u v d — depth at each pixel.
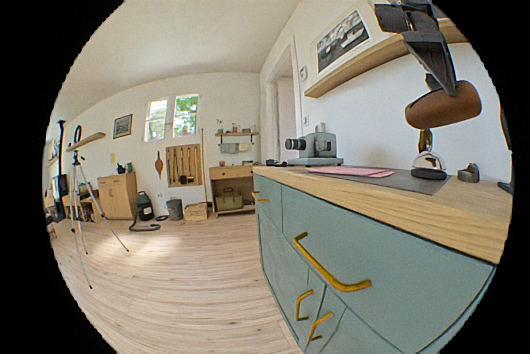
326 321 0.190
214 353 0.271
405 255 0.087
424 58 0.070
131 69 0.980
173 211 1.788
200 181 2.193
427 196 0.086
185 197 2.147
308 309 0.264
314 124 0.874
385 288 0.099
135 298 0.399
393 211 0.105
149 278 0.649
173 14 0.481
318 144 0.583
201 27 0.882
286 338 0.413
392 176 0.212
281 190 0.392
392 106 0.403
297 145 0.567
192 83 1.916
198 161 2.118
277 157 2.128
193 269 0.906
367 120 0.540
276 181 0.442
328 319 0.186
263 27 1.102
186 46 1.137
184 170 2.081
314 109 0.917
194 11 0.579
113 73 0.745
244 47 1.480
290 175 0.324
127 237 1.083
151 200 1.923
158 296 0.524
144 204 1.636
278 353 0.321
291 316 0.401
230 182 2.359
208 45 1.269
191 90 1.936
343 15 0.397
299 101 1.070
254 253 1.211
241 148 2.298
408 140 0.371
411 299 0.063
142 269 0.708
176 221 1.811
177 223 1.747
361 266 0.139
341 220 0.178
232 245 1.333
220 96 2.130
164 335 0.260
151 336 0.201
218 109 2.156
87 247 0.471
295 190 0.310
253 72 2.227
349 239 0.163
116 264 0.590
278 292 0.543
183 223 1.759
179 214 1.862
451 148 0.211
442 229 0.056
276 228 0.460
